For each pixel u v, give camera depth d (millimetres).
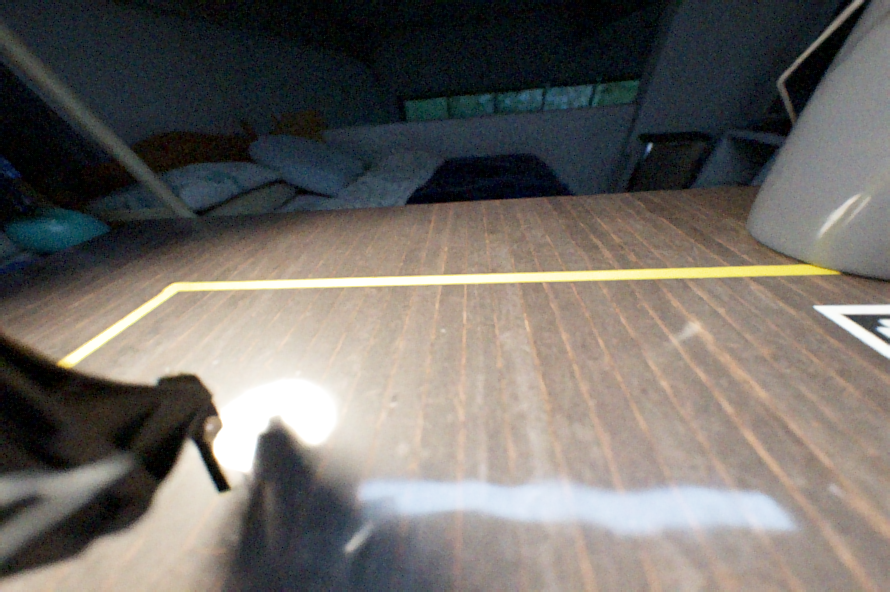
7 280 414
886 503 138
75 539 80
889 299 248
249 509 157
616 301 274
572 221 428
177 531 151
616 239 373
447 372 222
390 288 321
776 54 1559
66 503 57
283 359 246
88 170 1104
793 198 276
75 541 79
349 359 240
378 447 179
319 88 3037
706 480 152
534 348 234
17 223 725
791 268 294
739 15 1443
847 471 150
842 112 226
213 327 289
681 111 1792
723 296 268
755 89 1689
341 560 137
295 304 310
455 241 404
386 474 166
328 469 171
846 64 225
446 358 233
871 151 216
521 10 4060
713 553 129
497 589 125
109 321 311
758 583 121
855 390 185
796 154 268
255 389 223
